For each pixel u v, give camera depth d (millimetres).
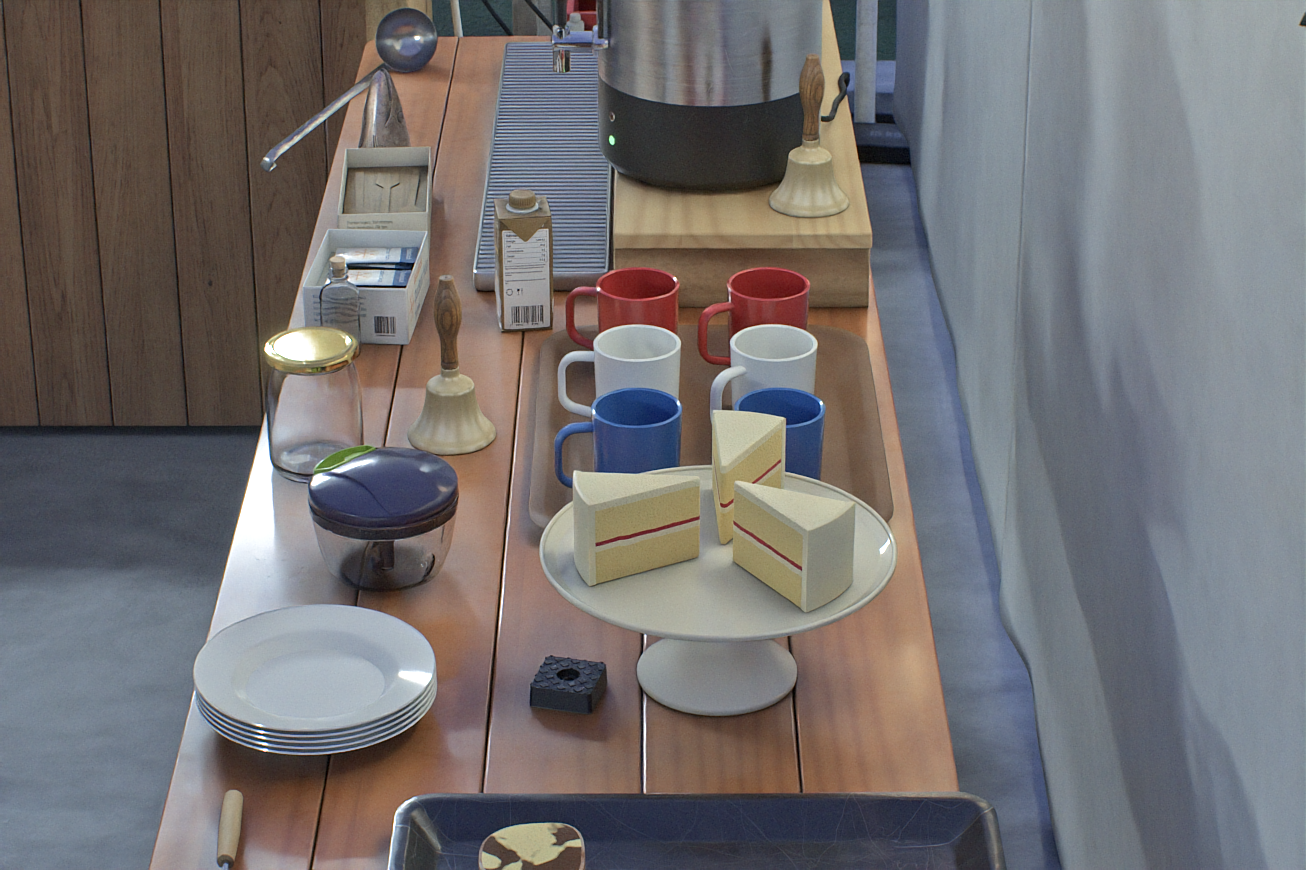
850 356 2850
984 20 4018
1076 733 3163
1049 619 3377
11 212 4310
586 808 2138
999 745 3682
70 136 4258
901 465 2672
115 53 4201
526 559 2516
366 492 2422
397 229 3085
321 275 2979
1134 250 2778
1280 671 2119
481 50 3721
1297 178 2057
